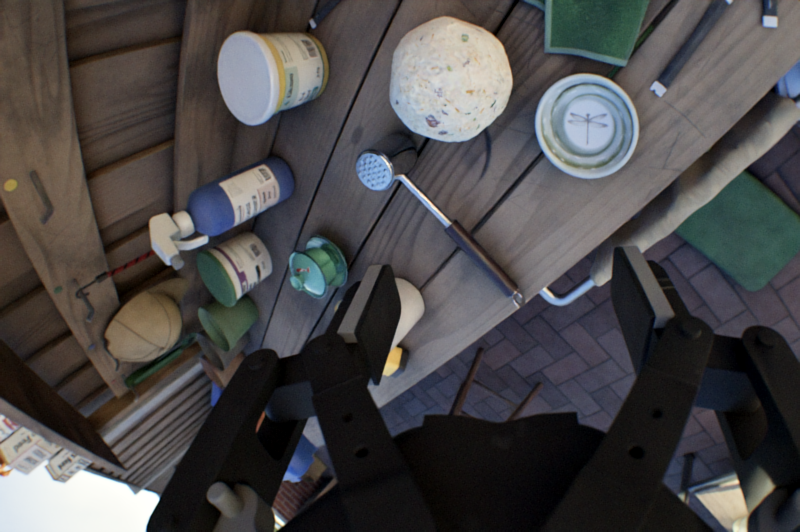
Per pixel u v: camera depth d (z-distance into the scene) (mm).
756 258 845
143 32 404
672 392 59
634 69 281
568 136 341
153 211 698
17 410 345
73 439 550
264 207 586
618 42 259
